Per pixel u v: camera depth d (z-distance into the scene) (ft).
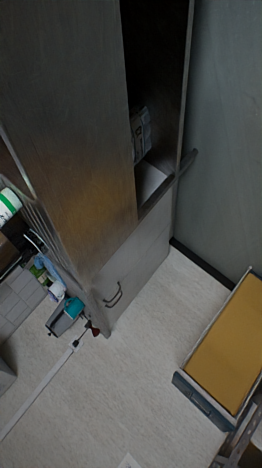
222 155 5.631
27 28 2.160
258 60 4.118
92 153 3.386
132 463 6.985
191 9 3.565
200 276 8.561
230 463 5.569
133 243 6.280
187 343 7.896
